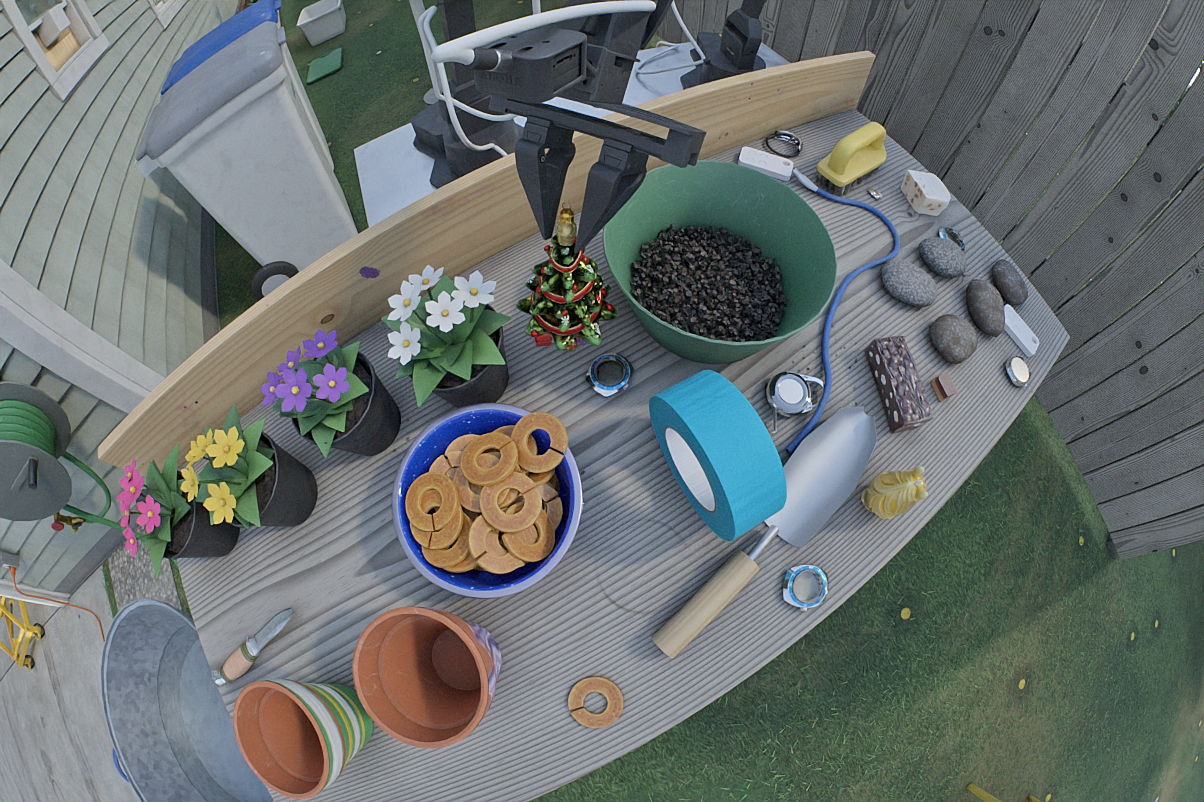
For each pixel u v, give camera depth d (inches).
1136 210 24.32
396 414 18.22
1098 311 34.94
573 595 16.25
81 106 26.48
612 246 17.67
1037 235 39.15
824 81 22.08
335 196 53.82
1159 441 30.67
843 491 16.67
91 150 30.52
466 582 14.25
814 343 19.52
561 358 19.54
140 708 20.22
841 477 17.06
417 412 18.88
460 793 13.42
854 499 17.08
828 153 24.06
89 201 30.22
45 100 18.02
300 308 16.81
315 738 13.19
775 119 23.40
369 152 31.75
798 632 15.42
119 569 45.35
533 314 15.72
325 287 16.87
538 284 15.65
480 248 20.63
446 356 15.34
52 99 19.43
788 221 18.56
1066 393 44.28
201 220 63.97
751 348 15.98
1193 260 19.19
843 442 17.62
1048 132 30.32
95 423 32.15
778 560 16.42
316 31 91.78
